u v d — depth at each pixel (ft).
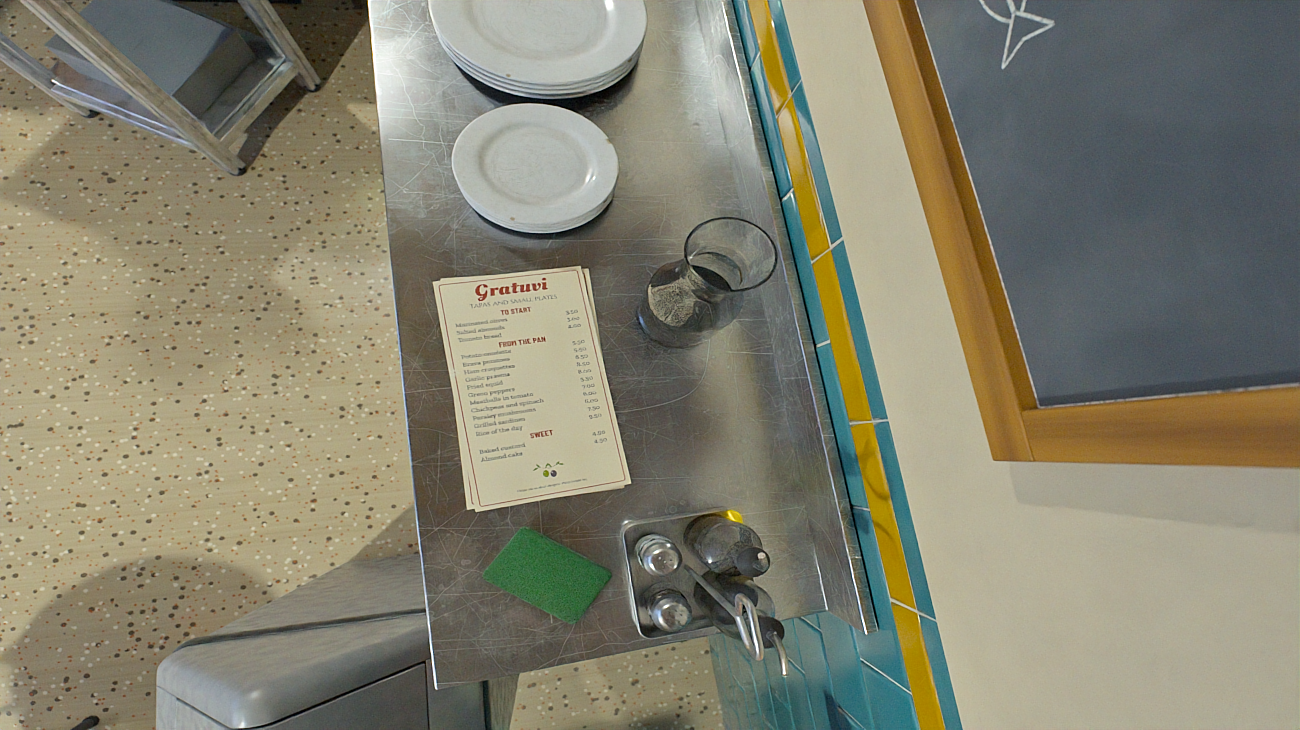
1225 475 0.857
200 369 4.616
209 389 4.597
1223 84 0.766
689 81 2.623
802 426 2.216
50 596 4.111
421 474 2.061
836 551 2.074
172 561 4.299
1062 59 0.986
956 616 1.536
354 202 5.134
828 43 1.753
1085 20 0.937
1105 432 0.957
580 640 2.038
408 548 4.616
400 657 2.378
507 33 2.353
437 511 2.044
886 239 1.615
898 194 1.532
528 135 2.287
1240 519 0.845
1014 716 1.369
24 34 4.915
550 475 2.133
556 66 2.336
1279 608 0.810
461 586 2.006
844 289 1.879
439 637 1.959
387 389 4.848
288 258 4.926
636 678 4.716
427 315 2.185
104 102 4.462
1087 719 1.162
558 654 2.015
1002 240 1.174
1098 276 0.980
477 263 2.264
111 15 4.289
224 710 1.983
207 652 2.425
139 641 4.154
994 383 1.187
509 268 2.283
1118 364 0.967
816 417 2.085
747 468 2.286
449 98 2.391
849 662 2.223
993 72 1.132
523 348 2.216
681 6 2.706
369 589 3.398
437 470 2.074
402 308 2.174
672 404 2.286
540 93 2.372
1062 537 1.164
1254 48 0.727
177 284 4.720
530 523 2.093
